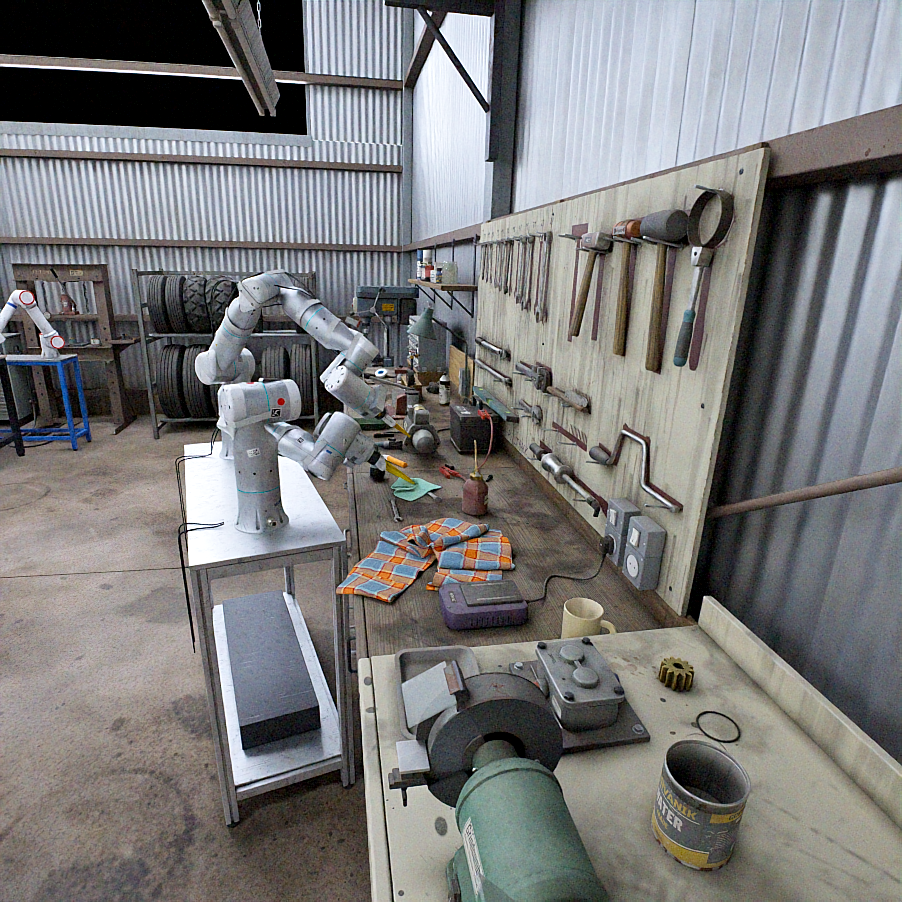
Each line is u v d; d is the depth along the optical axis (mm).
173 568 3254
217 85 5608
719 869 674
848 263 927
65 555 3348
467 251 3614
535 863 497
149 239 5840
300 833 1743
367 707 920
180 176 5798
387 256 6419
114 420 5896
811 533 1014
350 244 6203
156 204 5844
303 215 6131
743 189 966
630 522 1308
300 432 1830
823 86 963
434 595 1388
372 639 1217
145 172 5733
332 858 1670
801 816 743
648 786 787
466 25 3459
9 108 5358
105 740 2057
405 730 843
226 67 5511
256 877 1608
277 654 2177
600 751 845
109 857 1643
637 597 1400
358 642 1207
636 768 816
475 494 1819
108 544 3497
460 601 1276
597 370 1552
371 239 6325
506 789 571
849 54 899
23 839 1681
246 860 1654
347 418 1800
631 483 1388
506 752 650
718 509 1149
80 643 2580
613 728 873
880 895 643
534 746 684
